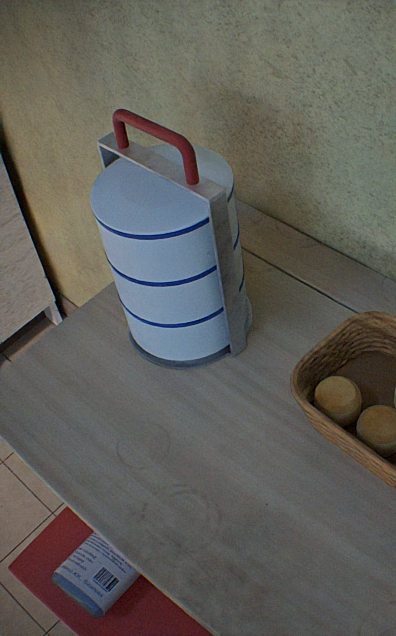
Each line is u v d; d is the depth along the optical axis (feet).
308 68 2.343
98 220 2.050
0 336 5.221
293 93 2.469
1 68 3.883
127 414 2.338
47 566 2.914
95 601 2.593
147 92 3.050
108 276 4.743
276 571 1.969
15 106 4.073
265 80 2.517
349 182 2.584
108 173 2.176
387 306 2.676
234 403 2.375
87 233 4.522
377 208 2.576
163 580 1.940
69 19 3.078
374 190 2.525
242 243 2.914
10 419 2.311
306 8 2.170
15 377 2.436
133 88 3.102
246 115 2.715
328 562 1.989
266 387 2.421
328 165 2.598
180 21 2.597
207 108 2.846
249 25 2.382
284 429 2.305
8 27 3.514
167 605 2.821
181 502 2.118
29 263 5.145
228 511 2.101
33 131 4.115
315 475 2.189
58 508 4.671
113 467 2.197
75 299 5.556
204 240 2.093
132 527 2.054
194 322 2.311
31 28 3.358
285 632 1.841
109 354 2.514
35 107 3.892
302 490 2.153
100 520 2.066
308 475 2.189
